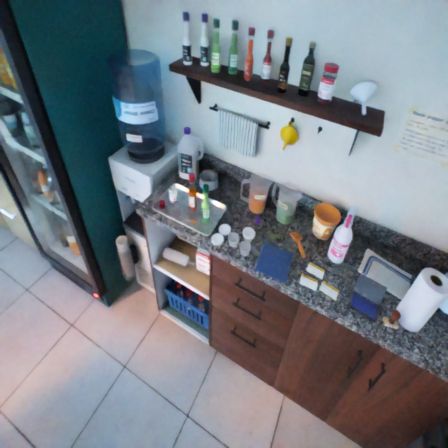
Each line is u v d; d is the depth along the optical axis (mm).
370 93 1023
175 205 1417
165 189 1499
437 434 1651
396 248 1320
